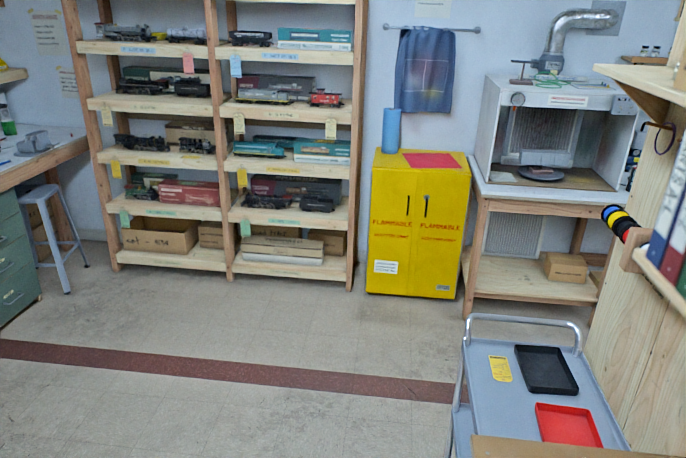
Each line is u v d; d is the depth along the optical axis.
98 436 2.231
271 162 3.097
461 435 1.731
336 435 2.275
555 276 3.176
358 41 2.701
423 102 3.170
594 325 1.706
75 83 3.442
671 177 0.822
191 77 3.199
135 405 2.403
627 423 1.435
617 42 2.968
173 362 2.688
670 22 2.894
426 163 3.067
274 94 2.974
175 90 3.147
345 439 2.256
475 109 3.221
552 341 2.952
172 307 3.153
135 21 3.224
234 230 3.653
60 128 3.534
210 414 2.366
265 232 3.541
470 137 3.300
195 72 3.182
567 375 1.577
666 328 1.273
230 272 3.419
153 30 3.236
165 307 3.151
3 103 3.417
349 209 3.124
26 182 3.816
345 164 3.089
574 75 3.070
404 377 2.635
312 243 3.403
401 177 2.956
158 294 3.283
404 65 3.050
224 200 3.193
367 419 2.366
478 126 3.204
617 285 1.559
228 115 2.961
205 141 3.328
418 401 2.482
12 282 2.890
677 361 1.216
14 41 3.367
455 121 3.267
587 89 2.643
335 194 3.380
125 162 3.164
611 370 1.557
